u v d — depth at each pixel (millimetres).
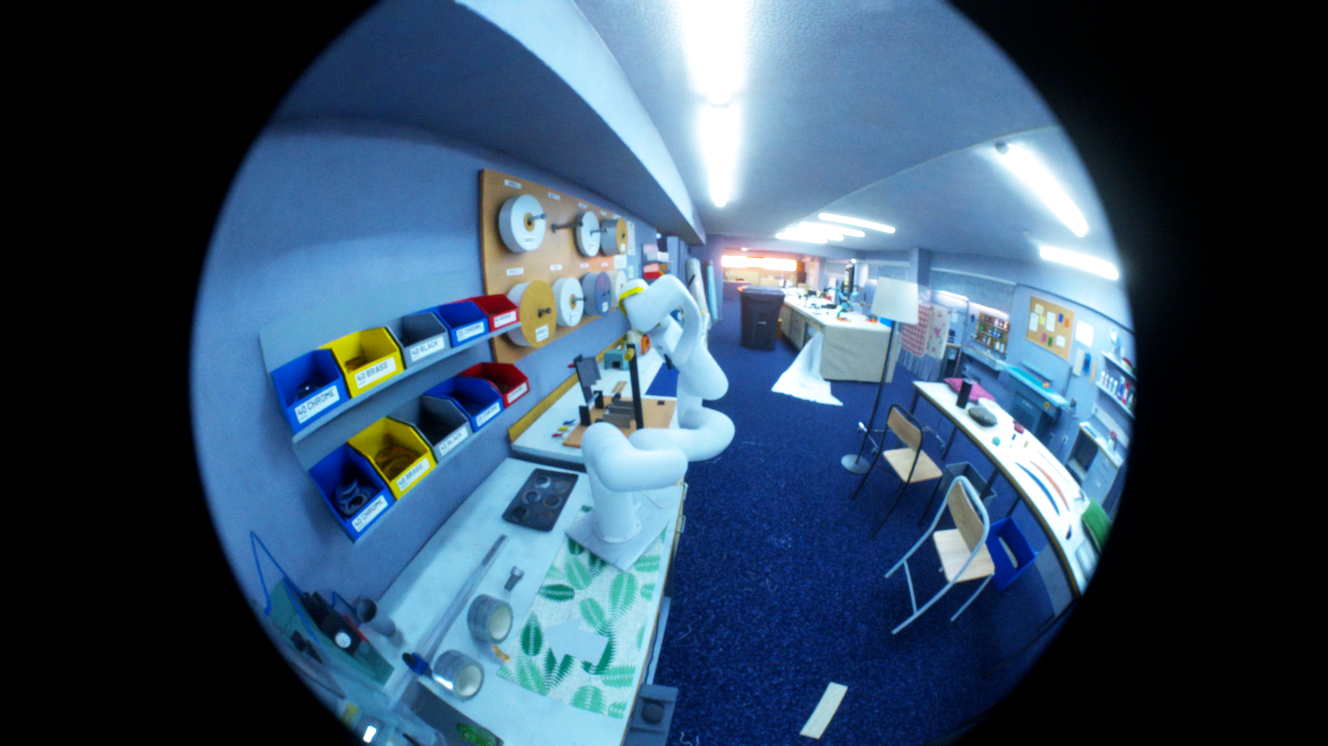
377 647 214
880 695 455
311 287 267
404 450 478
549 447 1021
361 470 366
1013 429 972
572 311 1302
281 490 173
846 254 6803
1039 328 1376
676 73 716
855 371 3704
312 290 271
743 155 1612
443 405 584
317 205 215
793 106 860
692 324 677
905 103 507
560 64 374
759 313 5034
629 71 694
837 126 933
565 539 684
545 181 1074
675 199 2030
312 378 283
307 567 172
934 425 2517
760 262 13298
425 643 292
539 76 376
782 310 6389
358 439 402
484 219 752
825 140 1134
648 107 1007
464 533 647
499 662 330
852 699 507
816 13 245
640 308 611
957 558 689
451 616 385
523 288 921
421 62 166
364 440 418
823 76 567
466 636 363
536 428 1142
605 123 687
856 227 3581
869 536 1426
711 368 710
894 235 3404
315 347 293
